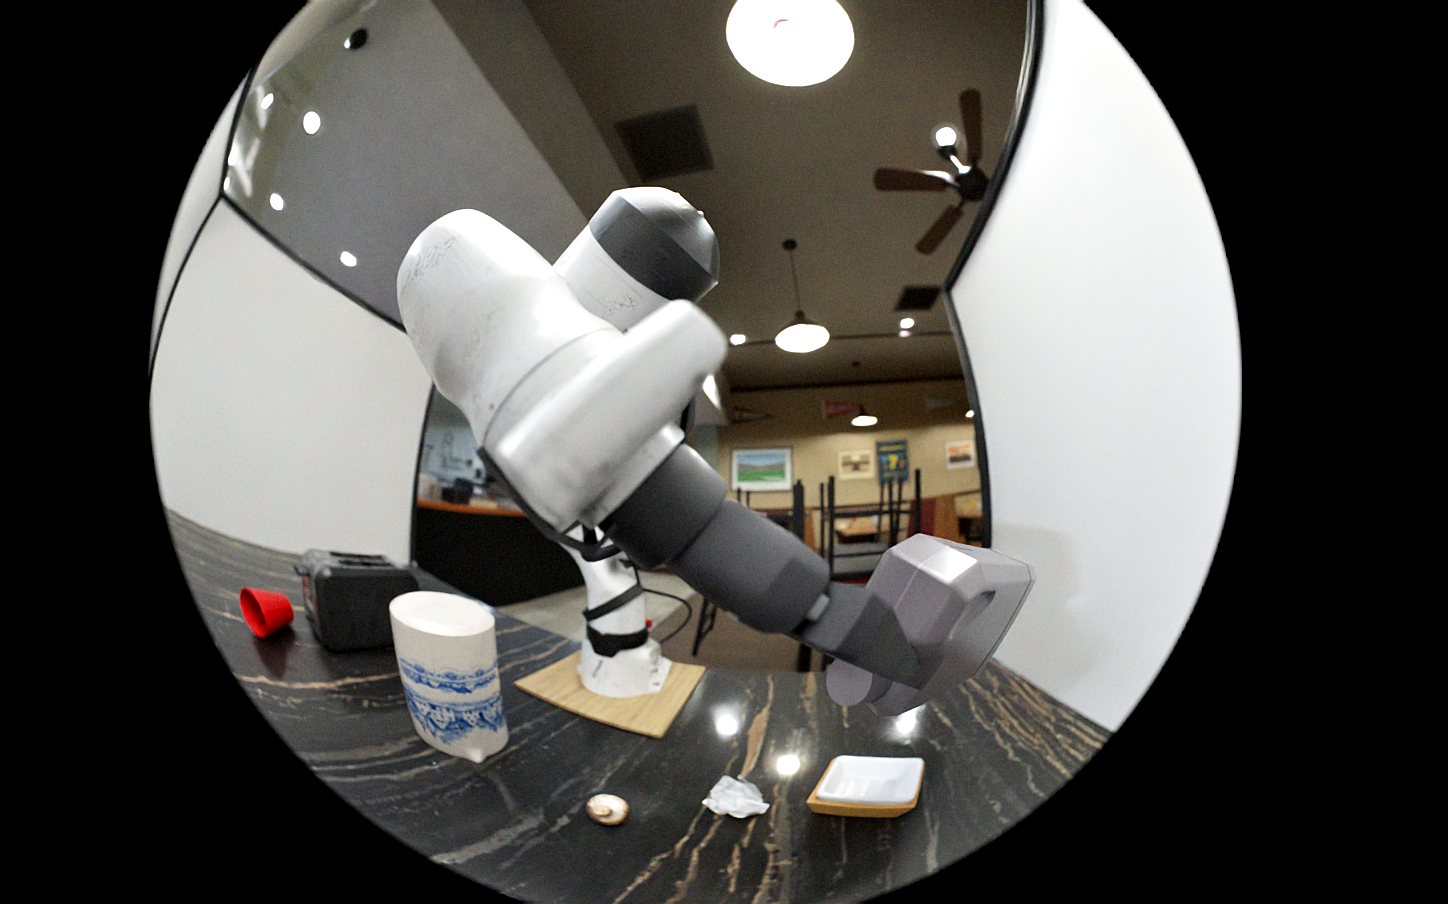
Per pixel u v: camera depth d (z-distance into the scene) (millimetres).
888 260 2326
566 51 969
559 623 2139
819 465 4562
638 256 186
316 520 544
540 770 192
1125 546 125
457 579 1834
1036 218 315
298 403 547
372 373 865
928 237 1600
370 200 1002
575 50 973
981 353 596
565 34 876
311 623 203
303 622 198
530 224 1406
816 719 351
